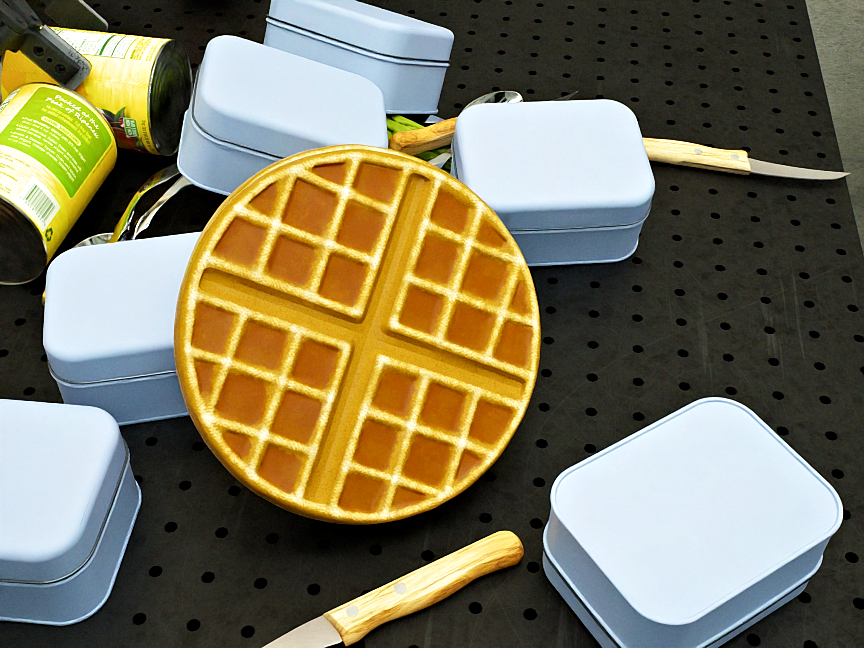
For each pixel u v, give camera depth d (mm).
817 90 804
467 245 525
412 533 532
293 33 721
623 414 586
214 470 558
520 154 639
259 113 608
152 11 874
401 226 520
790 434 578
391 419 511
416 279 517
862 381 604
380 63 693
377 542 528
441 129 689
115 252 588
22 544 460
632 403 592
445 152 695
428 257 521
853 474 560
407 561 521
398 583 500
